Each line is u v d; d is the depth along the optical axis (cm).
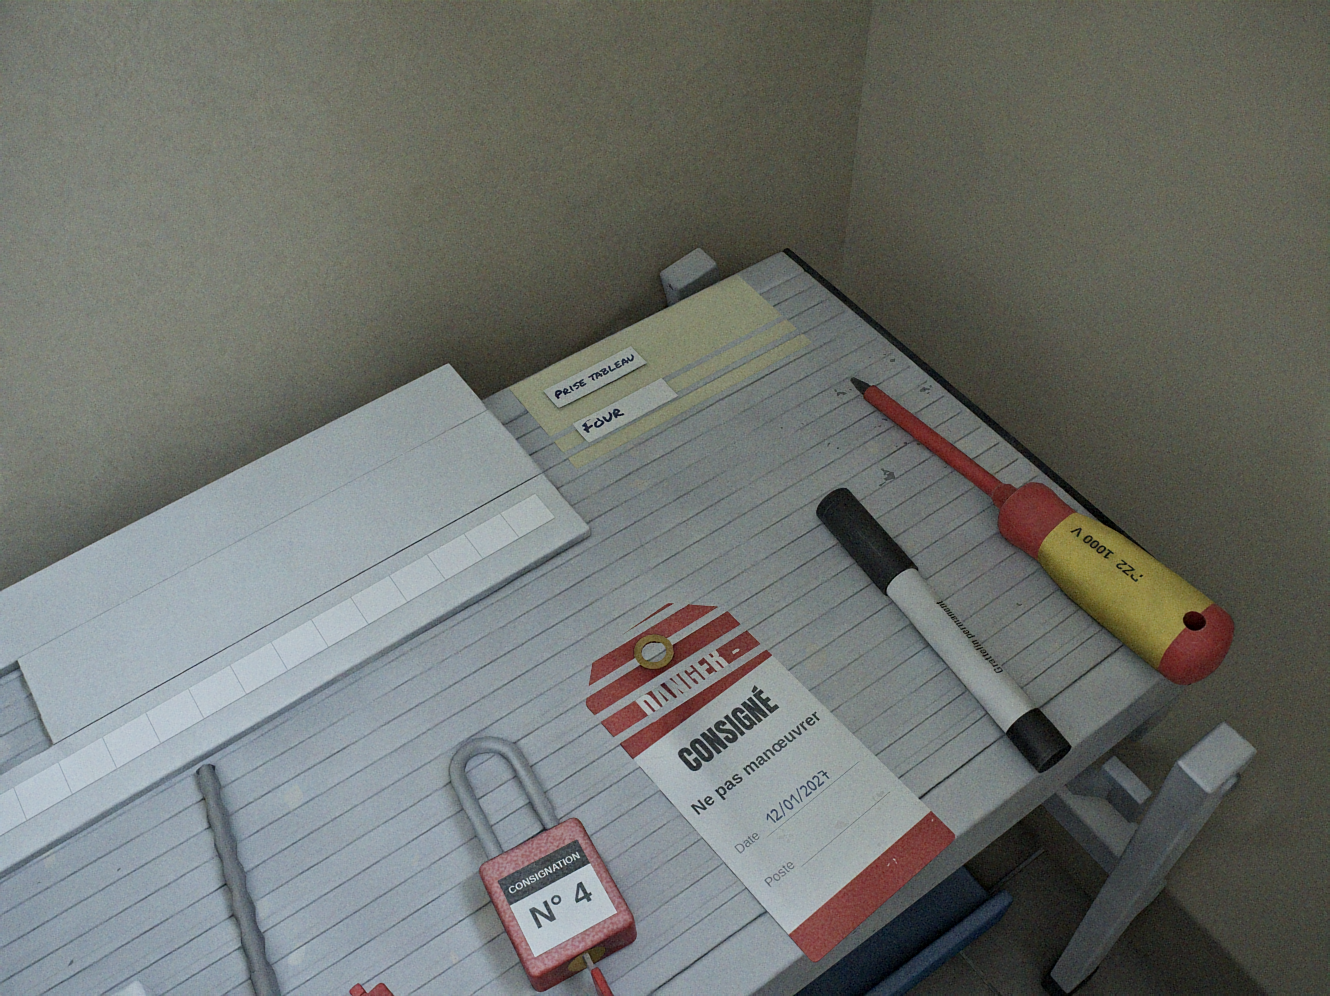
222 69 44.6
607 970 39.4
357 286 55.4
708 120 61.9
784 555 49.9
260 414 56.9
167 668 46.3
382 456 52.9
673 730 44.8
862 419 54.5
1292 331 50.7
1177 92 49.8
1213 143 49.5
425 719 45.5
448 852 42.0
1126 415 62.0
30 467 51.0
